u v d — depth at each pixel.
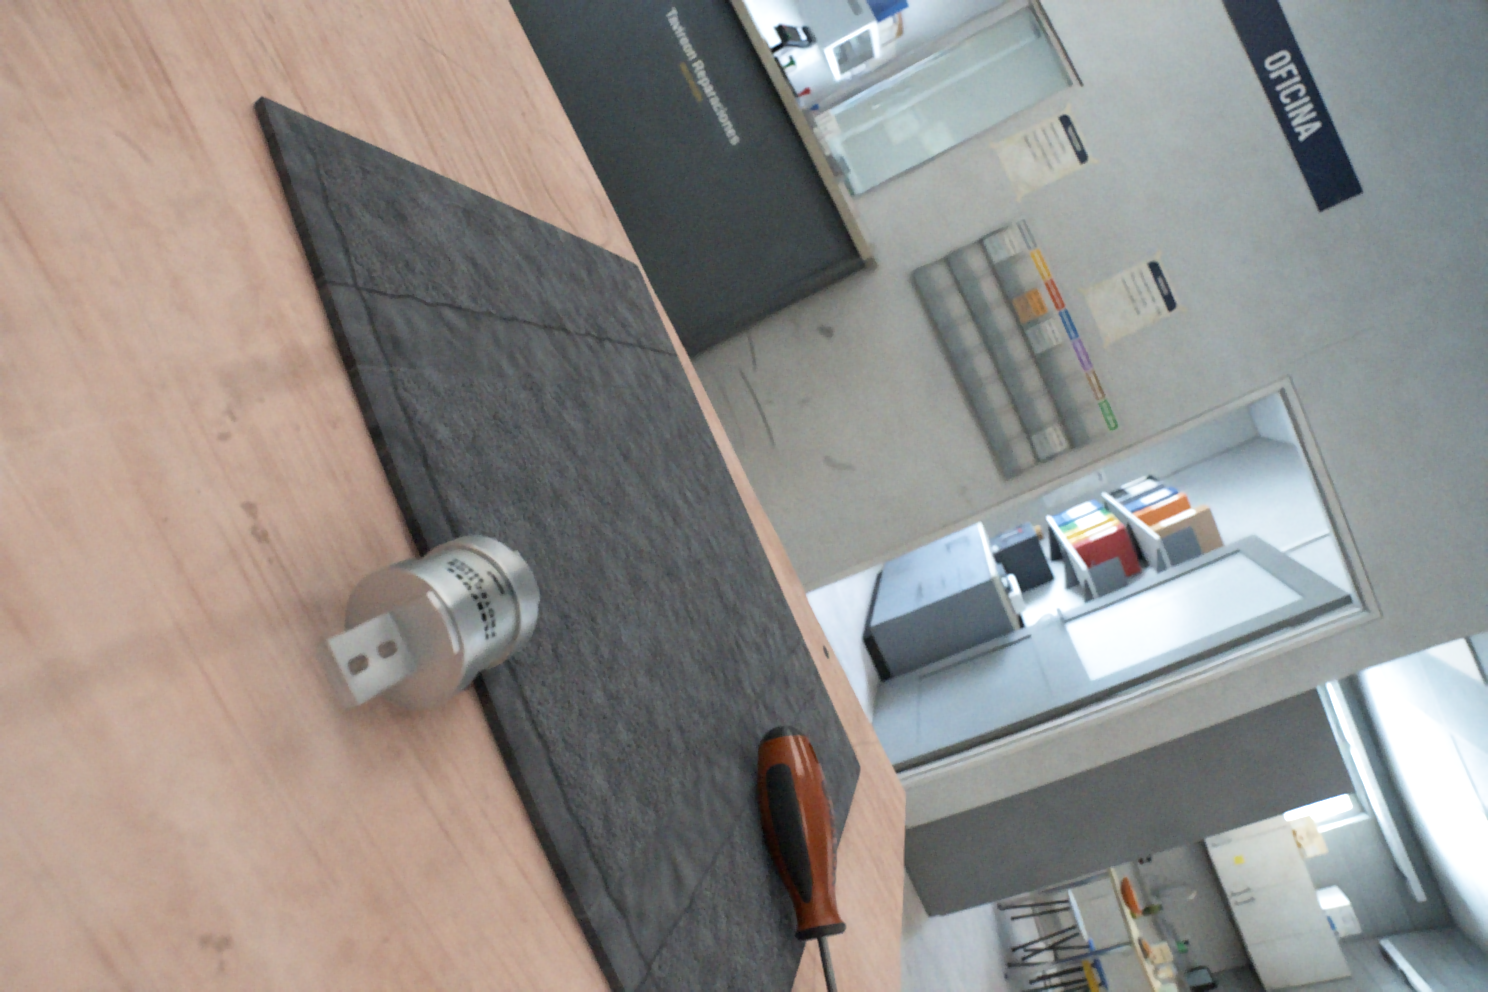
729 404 2.990
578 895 0.172
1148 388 2.597
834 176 2.539
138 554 0.116
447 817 0.153
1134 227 2.524
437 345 0.215
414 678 0.144
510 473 0.224
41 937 0.087
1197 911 6.038
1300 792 2.711
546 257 0.313
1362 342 2.390
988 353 2.713
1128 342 2.591
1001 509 2.793
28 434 0.108
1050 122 2.536
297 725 0.131
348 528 0.162
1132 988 5.707
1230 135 2.395
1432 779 4.793
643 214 2.692
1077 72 2.486
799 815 0.260
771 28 4.343
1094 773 2.905
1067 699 2.964
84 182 0.132
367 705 0.147
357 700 0.125
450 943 0.139
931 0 4.844
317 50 0.222
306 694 0.135
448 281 0.235
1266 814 2.756
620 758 0.213
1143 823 2.884
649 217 2.688
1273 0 2.293
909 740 3.293
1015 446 2.740
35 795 0.091
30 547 0.102
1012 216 2.623
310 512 0.154
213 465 0.136
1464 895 5.165
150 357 0.132
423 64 0.288
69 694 0.099
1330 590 2.693
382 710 0.150
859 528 2.939
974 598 3.962
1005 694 3.289
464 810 0.158
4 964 0.083
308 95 0.209
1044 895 4.480
